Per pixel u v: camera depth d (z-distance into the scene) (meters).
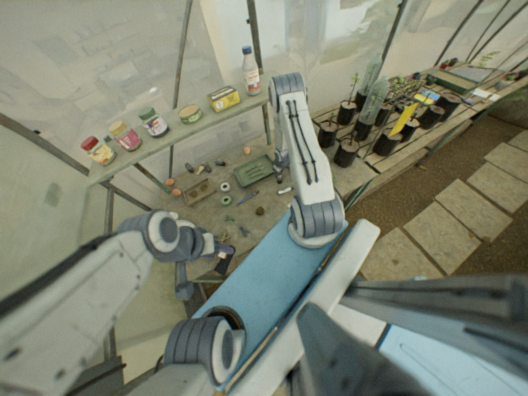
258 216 0.881
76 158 0.797
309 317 0.214
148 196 1.276
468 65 1.494
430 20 1.138
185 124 0.598
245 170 1.064
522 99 1.738
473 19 1.356
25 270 0.385
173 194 1.054
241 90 0.679
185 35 0.623
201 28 0.659
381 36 1.089
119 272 0.134
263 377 0.243
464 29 1.411
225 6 0.631
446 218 1.398
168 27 0.601
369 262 1.330
